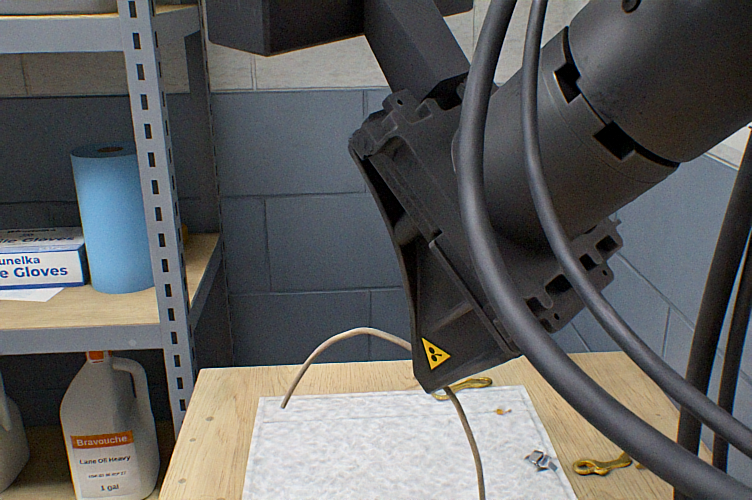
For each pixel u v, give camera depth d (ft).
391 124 0.793
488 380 3.156
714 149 2.640
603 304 0.421
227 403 3.071
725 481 0.334
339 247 4.759
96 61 4.258
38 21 2.939
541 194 0.474
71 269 3.815
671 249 3.008
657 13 0.606
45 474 4.579
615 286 3.634
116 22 2.958
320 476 2.593
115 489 4.249
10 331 3.416
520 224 0.776
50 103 4.328
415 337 1.022
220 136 4.456
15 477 4.532
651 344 3.234
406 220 0.895
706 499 0.335
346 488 2.531
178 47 4.257
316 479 2.578
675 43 0.601
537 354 0.412
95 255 3.716
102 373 4.138
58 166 4.464
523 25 4.326
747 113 0.633
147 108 3.078
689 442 0.639
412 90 0.859
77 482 4.236
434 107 0.841
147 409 4.336
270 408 3.006
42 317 3.518
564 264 0.445
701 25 0.583
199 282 3.894
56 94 4.312
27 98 4.310
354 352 5.042
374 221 4.709
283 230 4.695
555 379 0.401
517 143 0.732
